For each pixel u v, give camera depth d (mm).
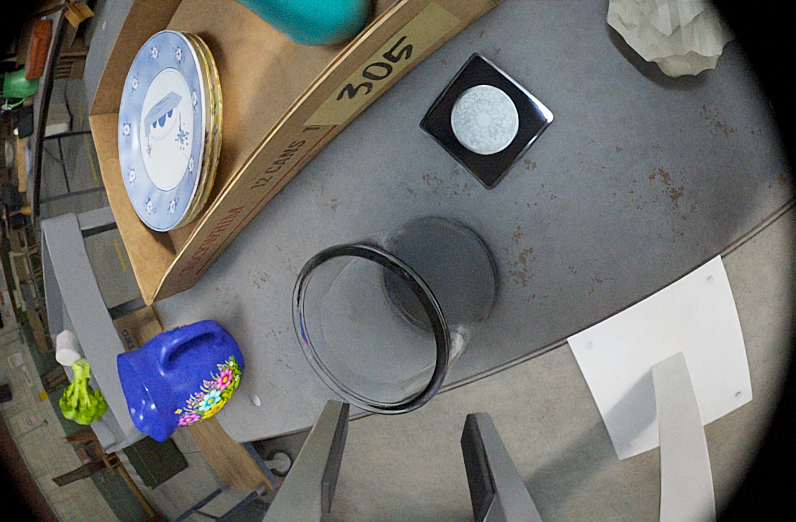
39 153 1089
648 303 756
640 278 169
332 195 262
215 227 274
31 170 1148
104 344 532
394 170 232
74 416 669
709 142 128
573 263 189
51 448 5719
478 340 232
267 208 301
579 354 888
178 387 297
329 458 75
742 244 584
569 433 962
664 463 466
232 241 337
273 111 266
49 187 3916
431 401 1202
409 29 156
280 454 1743
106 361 521
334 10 173
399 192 235
